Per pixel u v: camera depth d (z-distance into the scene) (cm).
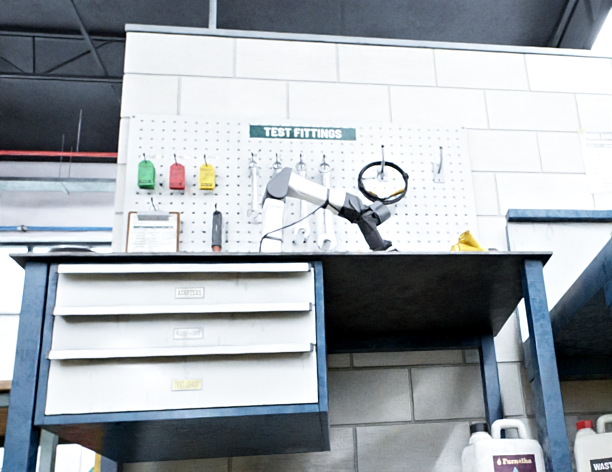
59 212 637.1
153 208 215.4
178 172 216.4
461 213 234.4
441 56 257.9
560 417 150.7
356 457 203.7
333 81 245.8
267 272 149.3
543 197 245.1
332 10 497.8
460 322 203.5
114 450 163.2
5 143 614.9
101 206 646.1
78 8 480.1
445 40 540.3
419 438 208.5
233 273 147.9
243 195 222.3
